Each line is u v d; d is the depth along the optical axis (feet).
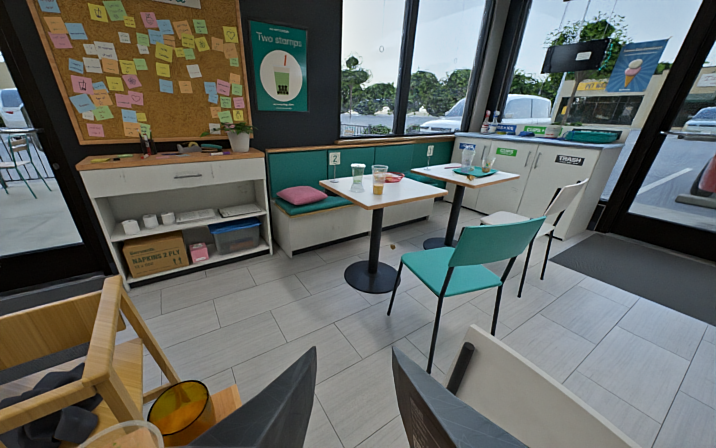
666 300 6.163
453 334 5.117
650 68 7.998
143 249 6.000
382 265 7.232
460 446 0.190
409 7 8.519
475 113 11.851
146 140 5.777
